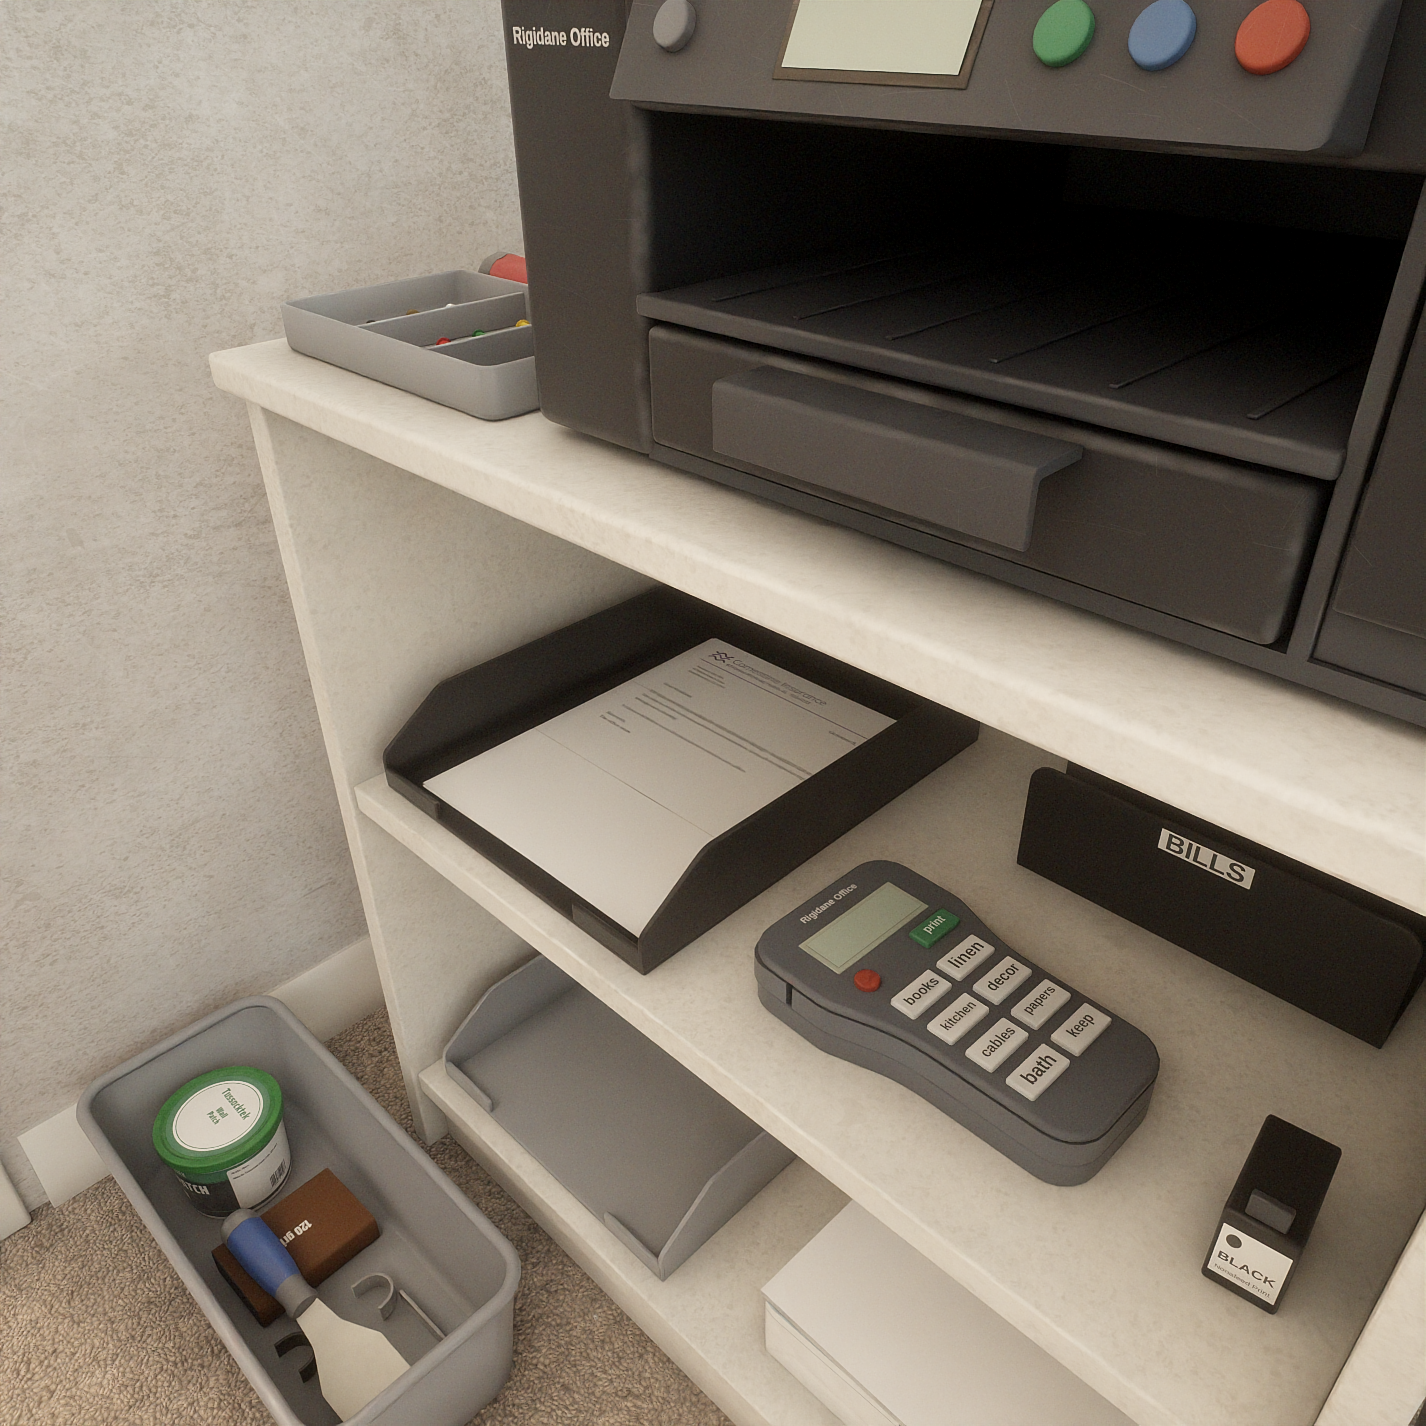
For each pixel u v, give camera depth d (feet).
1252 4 0.784
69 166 2.221
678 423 1.415
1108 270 1.466
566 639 2.735
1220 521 0.983
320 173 2.567
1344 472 0.917
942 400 1.138
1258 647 1.025
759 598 1.264
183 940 3.054
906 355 1.153
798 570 1.262
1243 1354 1.465
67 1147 2.993
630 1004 1.993
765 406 1.186
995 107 0.905
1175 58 0.814
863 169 1.577
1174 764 0.976
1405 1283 1.066
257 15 2.358
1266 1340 1.480
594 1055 3.062
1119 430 1.049
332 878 3.338
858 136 1.546
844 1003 1.818
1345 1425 1.188
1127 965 2.048
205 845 2.995
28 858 2.670
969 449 1.040
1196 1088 1.819
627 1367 2.673
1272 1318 1.504
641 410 1.469
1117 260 1.533
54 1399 2.622
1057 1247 1.591
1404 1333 1.089
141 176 2.316
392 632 2.453
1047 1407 2.097
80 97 2.192
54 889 2.744
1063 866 2.203
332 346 1.928
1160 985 2.006
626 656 2.909
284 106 2.461
